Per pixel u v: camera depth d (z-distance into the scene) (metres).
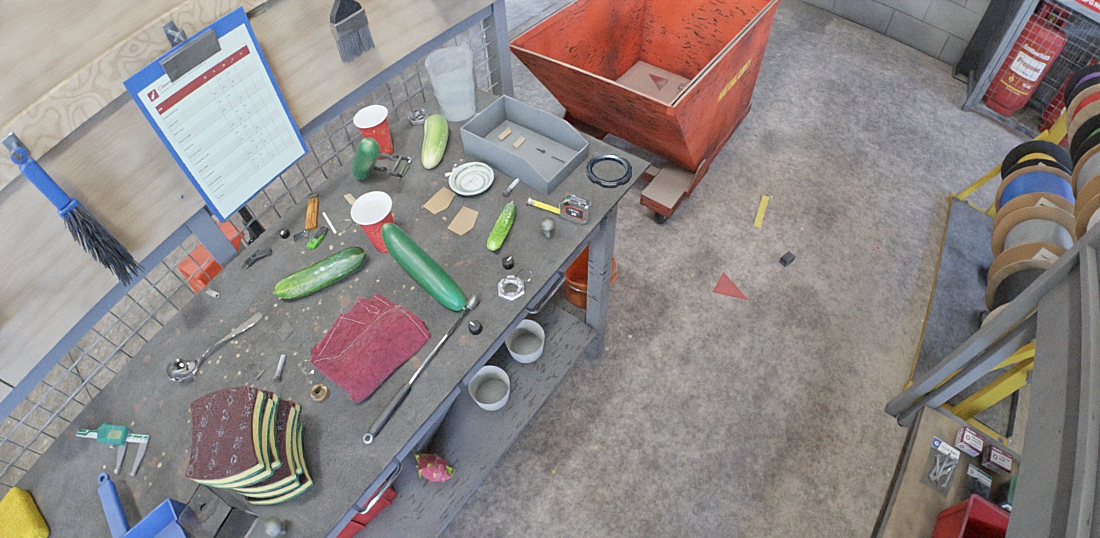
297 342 0.869
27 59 0.488
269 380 0.826
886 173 2.371
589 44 2.024
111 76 0.598
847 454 1.589
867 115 2.649
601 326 1.655
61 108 0.552
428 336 0.864
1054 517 0.611
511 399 1.520
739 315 1.918
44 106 0.529
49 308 0.663
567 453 1.639
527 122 1.157
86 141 0.618
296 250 0.991
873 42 3.164
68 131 0.576
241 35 0.713
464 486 1.371
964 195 2.182
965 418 1.561
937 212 2.219
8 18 0.443
